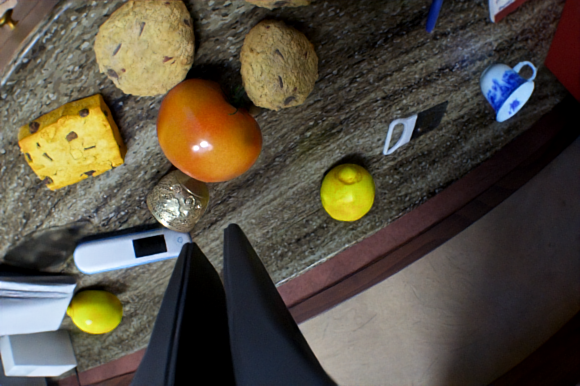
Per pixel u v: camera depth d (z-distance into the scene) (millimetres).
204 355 50
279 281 527
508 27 319
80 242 328
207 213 404
